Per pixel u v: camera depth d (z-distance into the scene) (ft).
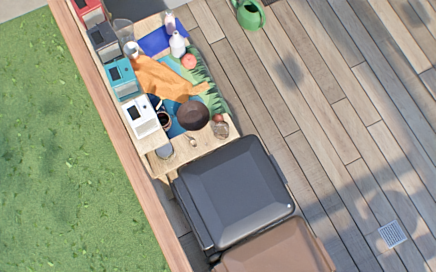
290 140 11.355
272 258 7.710
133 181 7.670
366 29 12.269
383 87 11.800
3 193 10.856
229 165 8.152
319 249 7.843
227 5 12.406
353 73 11.900
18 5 11.868
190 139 8.371
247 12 11.634
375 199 10.967
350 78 11.848
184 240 10.633
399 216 10.861
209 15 12.311
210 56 11.973
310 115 11.548
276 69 11.893
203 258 10.525
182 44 8.435
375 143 11.372
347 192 11.005
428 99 11.713
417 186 11.071
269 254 7.728
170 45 8.489
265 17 11.562
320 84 11.789
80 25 7.281
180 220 10.761
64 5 8.595
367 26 12.284
